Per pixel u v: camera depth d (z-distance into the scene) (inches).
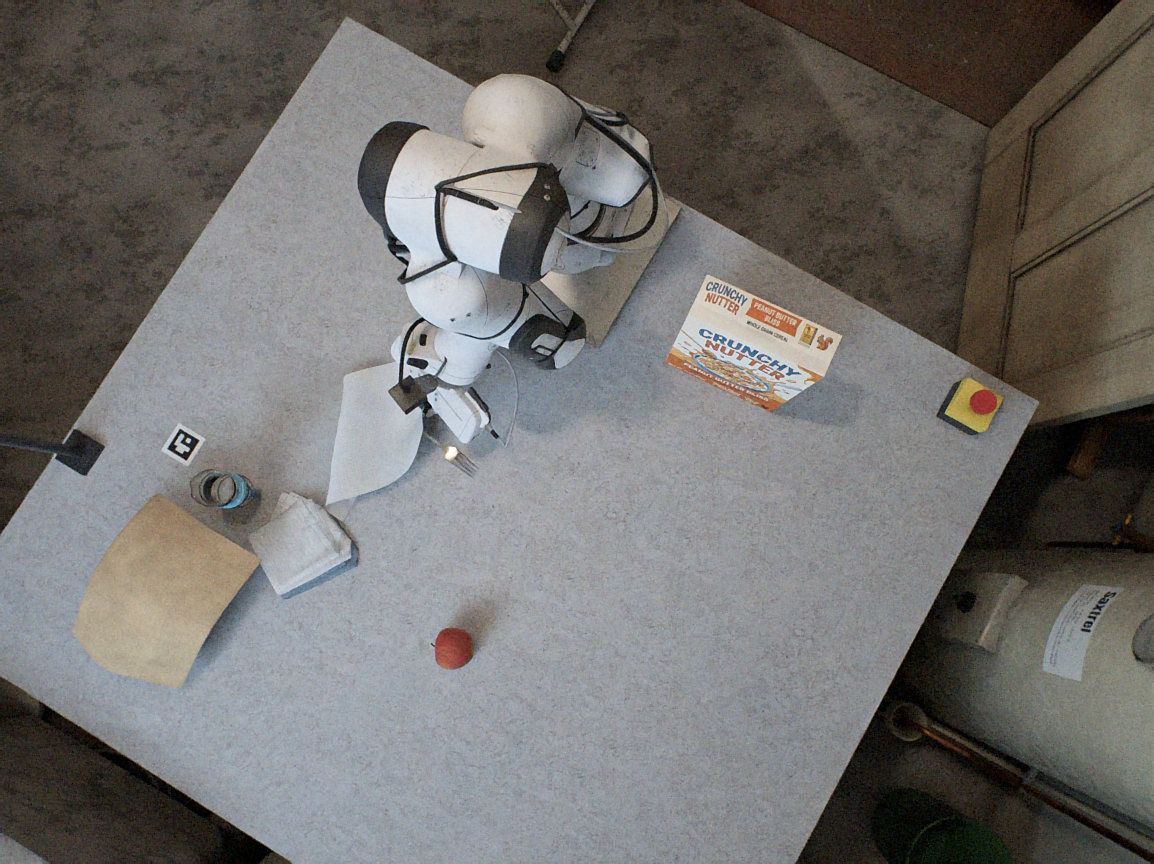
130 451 53.88
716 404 54.05
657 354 54.48
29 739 56.87
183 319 54.94
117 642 48.18
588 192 40.32
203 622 48.28
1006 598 57.41
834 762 51.29
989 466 53.46
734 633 52.27
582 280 54.55
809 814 50.92
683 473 53.51
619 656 52.13
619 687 51.90
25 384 83.71
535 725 51.65
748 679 51.92
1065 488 81.87
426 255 32.37
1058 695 49.24
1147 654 41.71
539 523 53.17
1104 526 81.40
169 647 48.42
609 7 88.34
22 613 52.66
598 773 51.28
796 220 85.36
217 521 53.30
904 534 52.96
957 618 61.72
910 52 87.37
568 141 33.82
